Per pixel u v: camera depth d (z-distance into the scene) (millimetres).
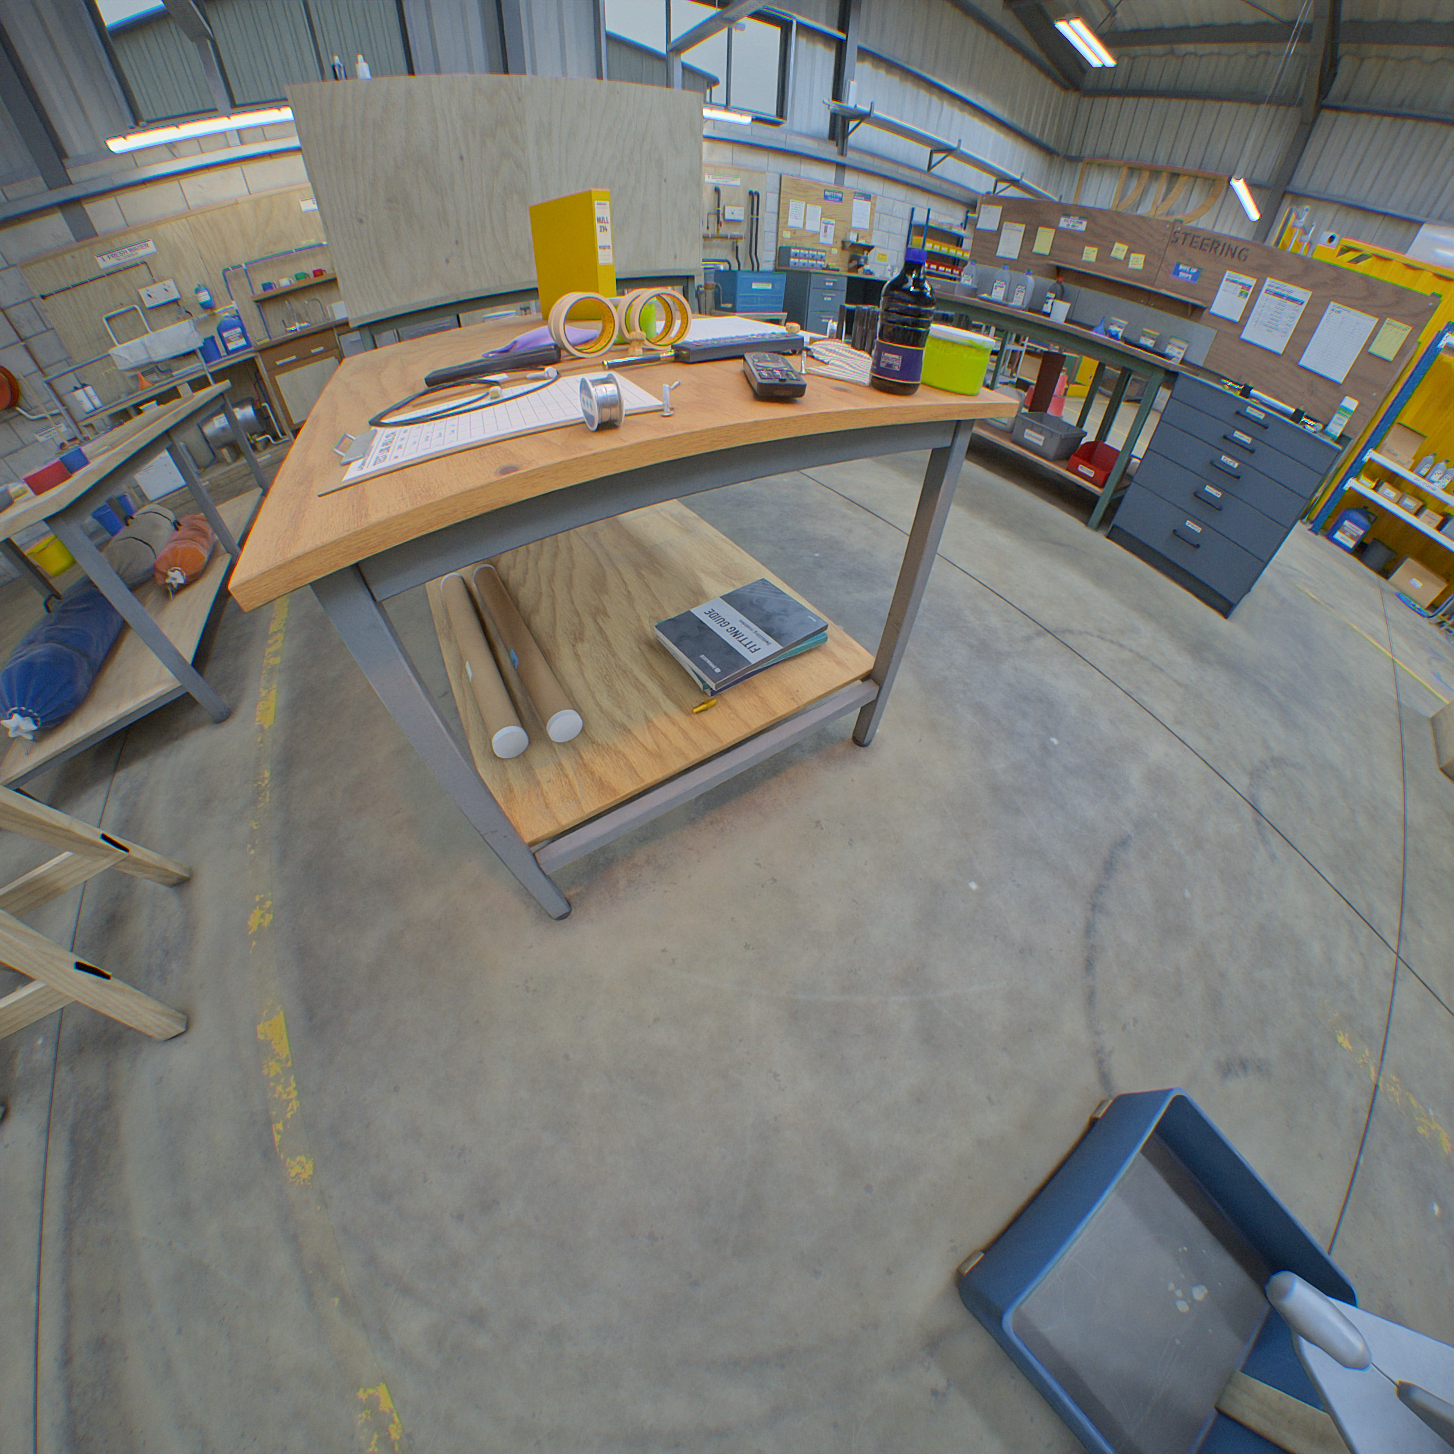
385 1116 609
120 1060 534
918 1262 520
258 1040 640
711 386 476
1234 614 1780
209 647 1369
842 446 528
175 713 1150
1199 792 1113
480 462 331
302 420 2699
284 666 1304
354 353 2634
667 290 578
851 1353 433
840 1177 615
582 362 574
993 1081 705
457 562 372
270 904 819
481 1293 457
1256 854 979
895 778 1126
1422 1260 332
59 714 824
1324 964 764
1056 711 1288
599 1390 386
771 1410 379
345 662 1319
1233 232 3666
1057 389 3652
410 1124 609
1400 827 1012
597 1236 539
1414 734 1334
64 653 845
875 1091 706
